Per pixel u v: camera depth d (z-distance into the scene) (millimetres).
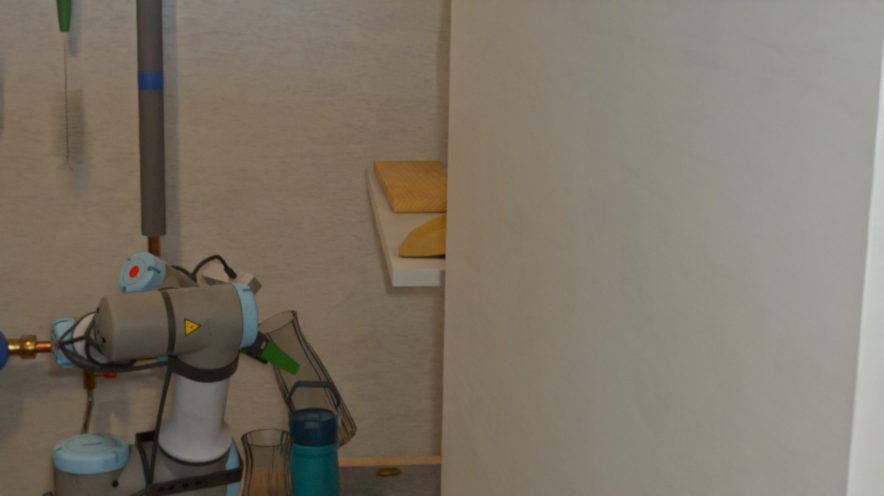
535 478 1154
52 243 2817
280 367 2259
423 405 2950
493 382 1277
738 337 767
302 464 2183
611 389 969
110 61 2755
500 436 1258
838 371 661
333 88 2801
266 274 2866
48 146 2778
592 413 1009
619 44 936
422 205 2157
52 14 2728
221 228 2839
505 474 1245
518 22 1169
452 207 1417
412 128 2831
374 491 2436
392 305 2901
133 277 2077
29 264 2821
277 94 2795
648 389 900
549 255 1101
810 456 690
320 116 2810
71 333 1977
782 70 708
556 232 1082
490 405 1290
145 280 2064
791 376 707
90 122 2775
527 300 1164
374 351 2917
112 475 1911
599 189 982
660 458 883
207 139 2801
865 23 629
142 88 2693
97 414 2895
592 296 1003
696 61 813
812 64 678
